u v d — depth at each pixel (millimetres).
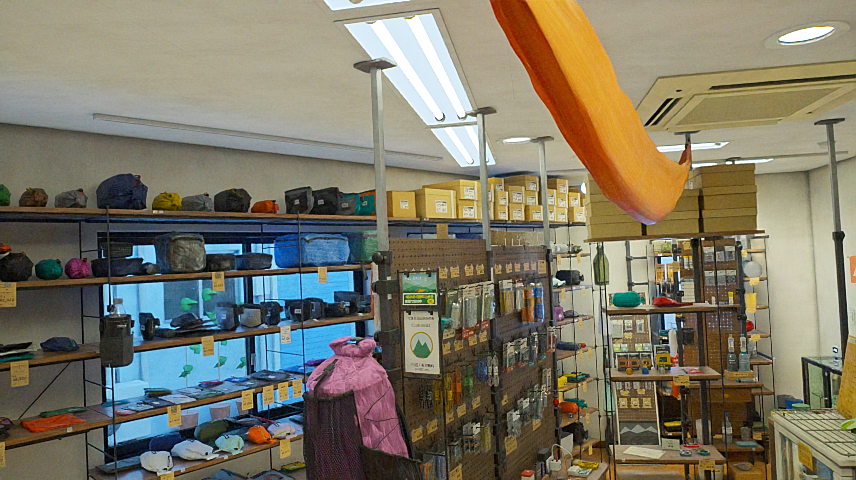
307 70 1923
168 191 2855
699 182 2970
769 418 3044
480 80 2123
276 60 1814
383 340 1833
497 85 2196
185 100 2192
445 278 2195
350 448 1597
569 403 5008
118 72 1844
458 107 2531
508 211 4279
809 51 1944
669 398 5415
